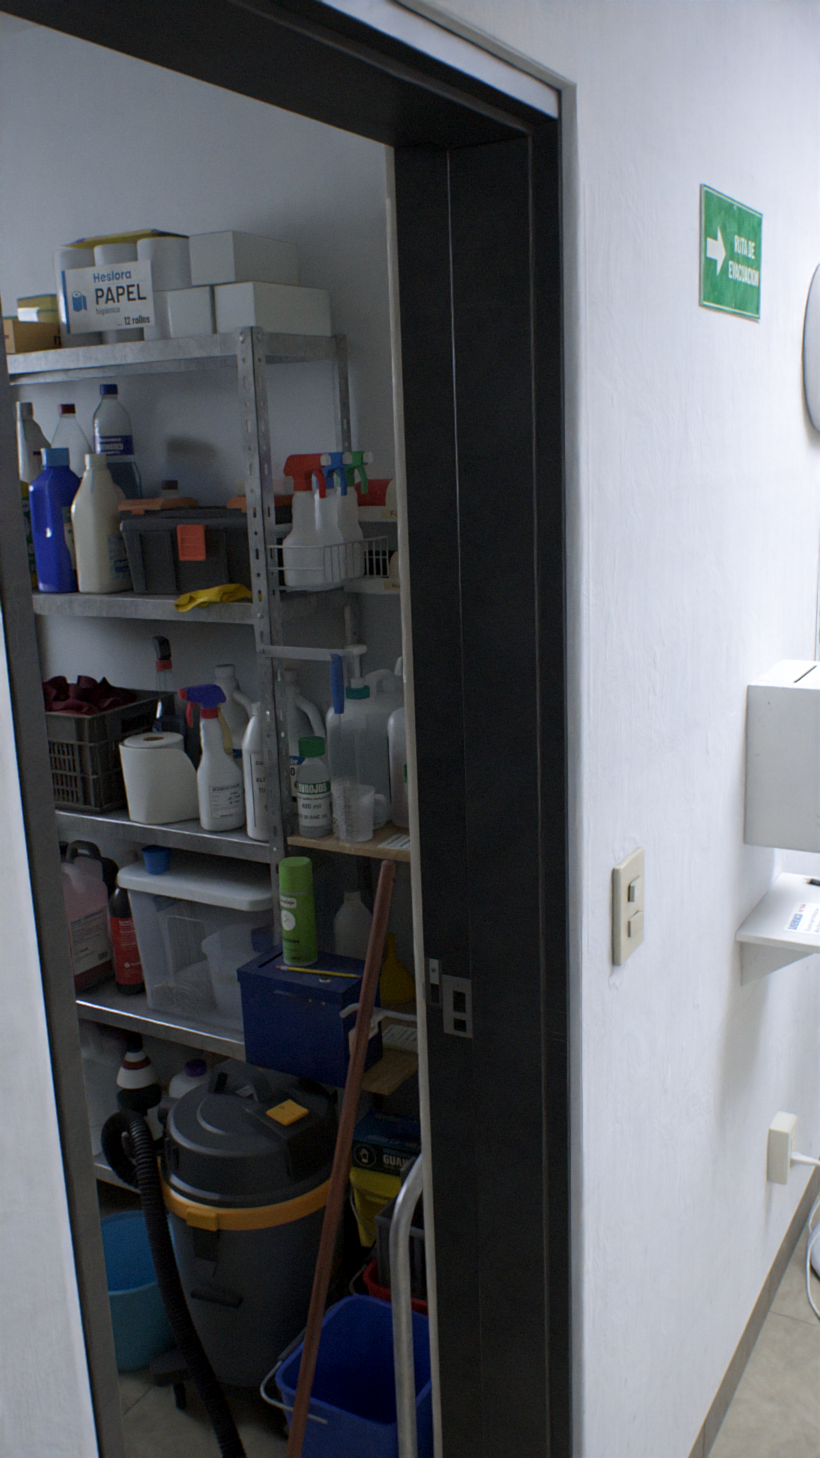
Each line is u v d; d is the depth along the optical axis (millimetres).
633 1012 1642
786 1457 2219
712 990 1977
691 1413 2097
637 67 1378
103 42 951
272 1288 2252
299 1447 1885
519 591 1368
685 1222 1957
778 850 2301
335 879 2814
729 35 1655
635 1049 1662
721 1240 2174
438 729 1473
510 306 1301
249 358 2227
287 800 2432
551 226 1273
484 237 1298
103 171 2700
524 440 1326
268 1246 2226
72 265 2469
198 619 2421
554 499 1337
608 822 1496
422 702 1475
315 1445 1940
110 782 2718
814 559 2361
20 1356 716
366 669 2649
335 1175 1880
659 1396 1914
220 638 2825
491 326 1316
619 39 1327
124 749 2611
